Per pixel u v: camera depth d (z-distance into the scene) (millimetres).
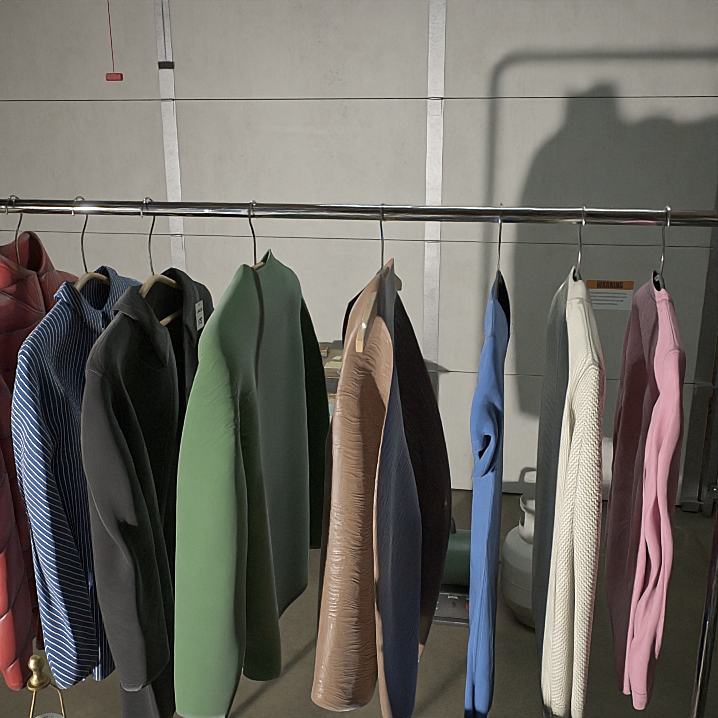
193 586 1246
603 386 1153
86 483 1442
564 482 1213
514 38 3440
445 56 3507
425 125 3602
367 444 1344
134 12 3685
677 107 3405
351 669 1404
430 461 1508
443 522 1512
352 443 1327
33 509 1330
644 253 3590
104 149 3891
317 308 3926
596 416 1122
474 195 3648
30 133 3933
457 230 3704
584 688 1249
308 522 1662
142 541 1371
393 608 1392
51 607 1395
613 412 3815
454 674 2757
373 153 3675
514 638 2942
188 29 3665
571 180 3559
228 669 1291
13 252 1481
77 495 1412
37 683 919
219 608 1250
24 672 1457
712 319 3615
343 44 3567
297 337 1546
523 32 3427
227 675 1294
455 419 3961
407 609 1430
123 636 1389
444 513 1505
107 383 1267
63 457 1379
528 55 3449
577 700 1253
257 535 1295
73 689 2694
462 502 3951
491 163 3598
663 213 1249
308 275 3887
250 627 1341
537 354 3801
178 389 1570
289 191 3790
